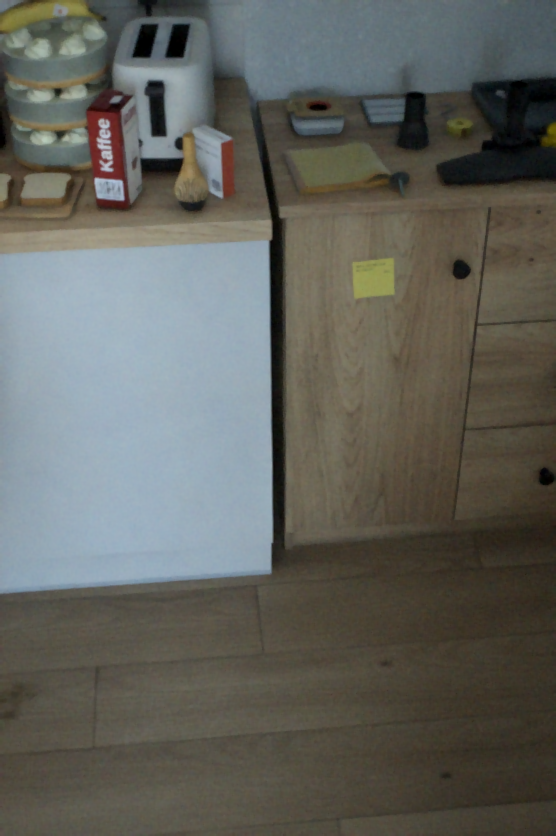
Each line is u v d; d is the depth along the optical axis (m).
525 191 2.057
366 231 2.074
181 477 2.235
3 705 2.230
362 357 2.241
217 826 2.019
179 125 1.954
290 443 2.354
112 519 2.283
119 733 2.176
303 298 2.147
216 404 2.136
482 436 2.392
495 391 2.323
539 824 2.019
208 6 2.262
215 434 2.179
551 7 2.337
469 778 2.094
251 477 2.252
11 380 2.060
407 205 2.036
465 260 2.130
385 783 2.087
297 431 2.337
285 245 2.076
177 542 2.338
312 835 2.005
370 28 2.328
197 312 2.011
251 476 2.250
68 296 1.967
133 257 1.934
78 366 2.056
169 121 1.950
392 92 2.414
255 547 2.457
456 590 2.465
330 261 2.104
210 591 2.467
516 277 2.164
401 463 2.415
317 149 2.183
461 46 2.368
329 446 2.369
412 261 2.121
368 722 2.194
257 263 1.964
